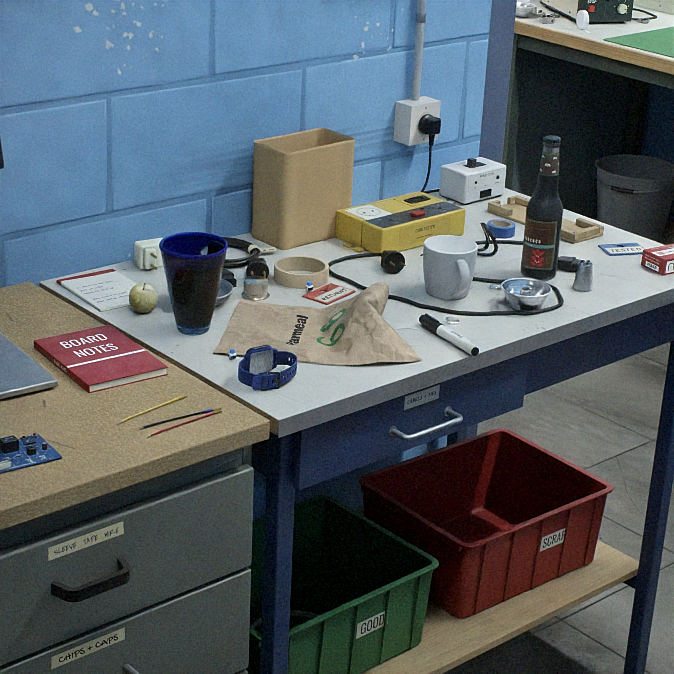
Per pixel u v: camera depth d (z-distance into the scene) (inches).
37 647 74.35
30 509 70.72
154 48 96.26
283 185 101.51
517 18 175.27
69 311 91.02
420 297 96.69
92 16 92.54
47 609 73.97
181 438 76.81
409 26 110.06
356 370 86.18
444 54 113.32
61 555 73.42
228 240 103.18
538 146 187.63
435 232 105.63
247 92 102.35
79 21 92.06
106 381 81.39
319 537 109.43
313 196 103.48
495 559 106.08
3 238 93.63
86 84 93.83
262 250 102.15
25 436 75.70
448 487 117.48
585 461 150.04
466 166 114.40
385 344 87.19
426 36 111.50
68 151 94.57
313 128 107.20
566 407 160.98
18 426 77.19
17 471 72.94
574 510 109.94
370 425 85.99
